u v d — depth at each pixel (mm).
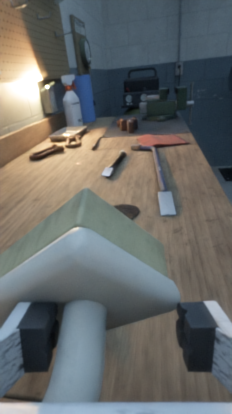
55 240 84
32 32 1022
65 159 832
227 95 2635
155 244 114
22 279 86
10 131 910
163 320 260
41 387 214
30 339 79
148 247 108
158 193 507
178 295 97
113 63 2658
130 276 82
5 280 95
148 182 591
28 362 80
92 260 73
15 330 76
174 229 407
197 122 2824
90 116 1475
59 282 81
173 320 259
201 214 440
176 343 237
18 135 925
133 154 807
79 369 75
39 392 211
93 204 93
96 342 82
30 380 220
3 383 74
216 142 2902
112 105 2883
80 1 1760
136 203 502
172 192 530
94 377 76
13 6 875
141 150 839
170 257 347
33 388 214
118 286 82
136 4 2371
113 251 80
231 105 2678
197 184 554
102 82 2462
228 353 73
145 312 97
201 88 2642
